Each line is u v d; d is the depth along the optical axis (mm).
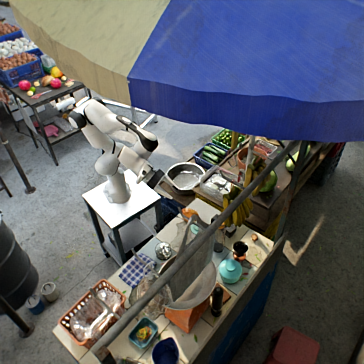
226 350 1761
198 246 891
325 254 2654
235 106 549
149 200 2142
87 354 1407
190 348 1412
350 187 3207
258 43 559
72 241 2831
